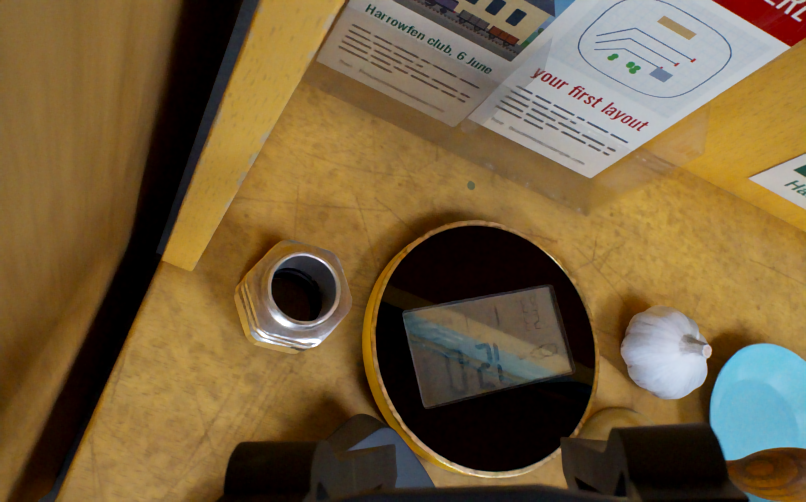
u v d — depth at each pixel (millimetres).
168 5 194
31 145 115
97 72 141
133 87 194
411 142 489
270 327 379
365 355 426
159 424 389
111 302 528
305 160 458
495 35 408
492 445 429
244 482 165
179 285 411
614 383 496
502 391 440
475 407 431
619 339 507
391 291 431
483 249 461
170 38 226
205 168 284
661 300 529
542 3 377
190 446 392
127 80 180
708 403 520
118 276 478
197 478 389
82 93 136
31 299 178
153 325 401
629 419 479
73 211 184
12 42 86
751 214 583
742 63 403
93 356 607
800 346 565
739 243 571
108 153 201
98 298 389
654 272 533
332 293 395
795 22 372
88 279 294
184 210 331
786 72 450
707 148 538
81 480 369
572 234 516
